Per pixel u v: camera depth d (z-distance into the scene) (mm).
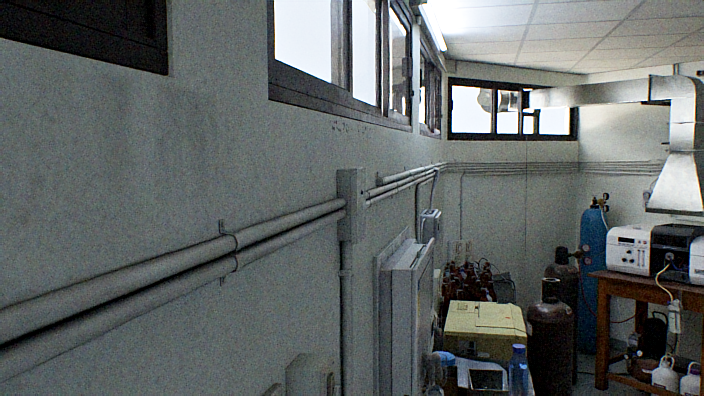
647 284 4224
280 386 885
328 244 1212
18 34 406
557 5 2933
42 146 424
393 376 1747
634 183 5298
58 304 410
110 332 504
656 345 4525
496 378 2383
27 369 387
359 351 1532
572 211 5739
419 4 2411
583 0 2836
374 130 1705
